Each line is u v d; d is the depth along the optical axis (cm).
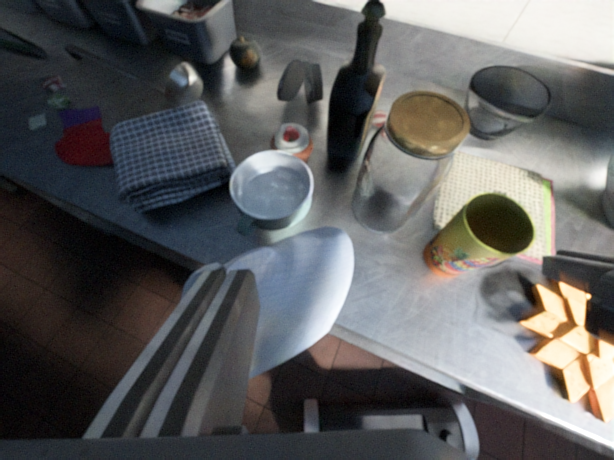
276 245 13.5
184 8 58.2
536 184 44.9
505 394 32.0
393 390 104.7
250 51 54.3
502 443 97.4
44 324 114.0
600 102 47.5
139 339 111.9
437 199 43.5
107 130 50.1
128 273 124.3
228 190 44.4
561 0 40.5
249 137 49.6
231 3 55.3
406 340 34.6
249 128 50.6
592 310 16.5
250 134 50.0
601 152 49.0
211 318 6.8
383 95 55.1
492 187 44.5
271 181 42.3
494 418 100.8
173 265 126.2
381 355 92.3
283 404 102.4
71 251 128.8
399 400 103.3
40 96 54.2
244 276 8.8
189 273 124.6
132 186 36.4
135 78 54.3
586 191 45.1
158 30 55.2
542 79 48.3
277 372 107.1
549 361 32.5
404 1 48.8
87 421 99.1
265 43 62.7
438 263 35.9
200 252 39.6
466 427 83.4
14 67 58.4
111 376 105.8
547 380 32.6
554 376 32.8
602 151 49.1
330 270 20.5
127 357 108.8
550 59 45.3
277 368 107.8
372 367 108.2
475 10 45.8
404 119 25.2
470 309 36.3
